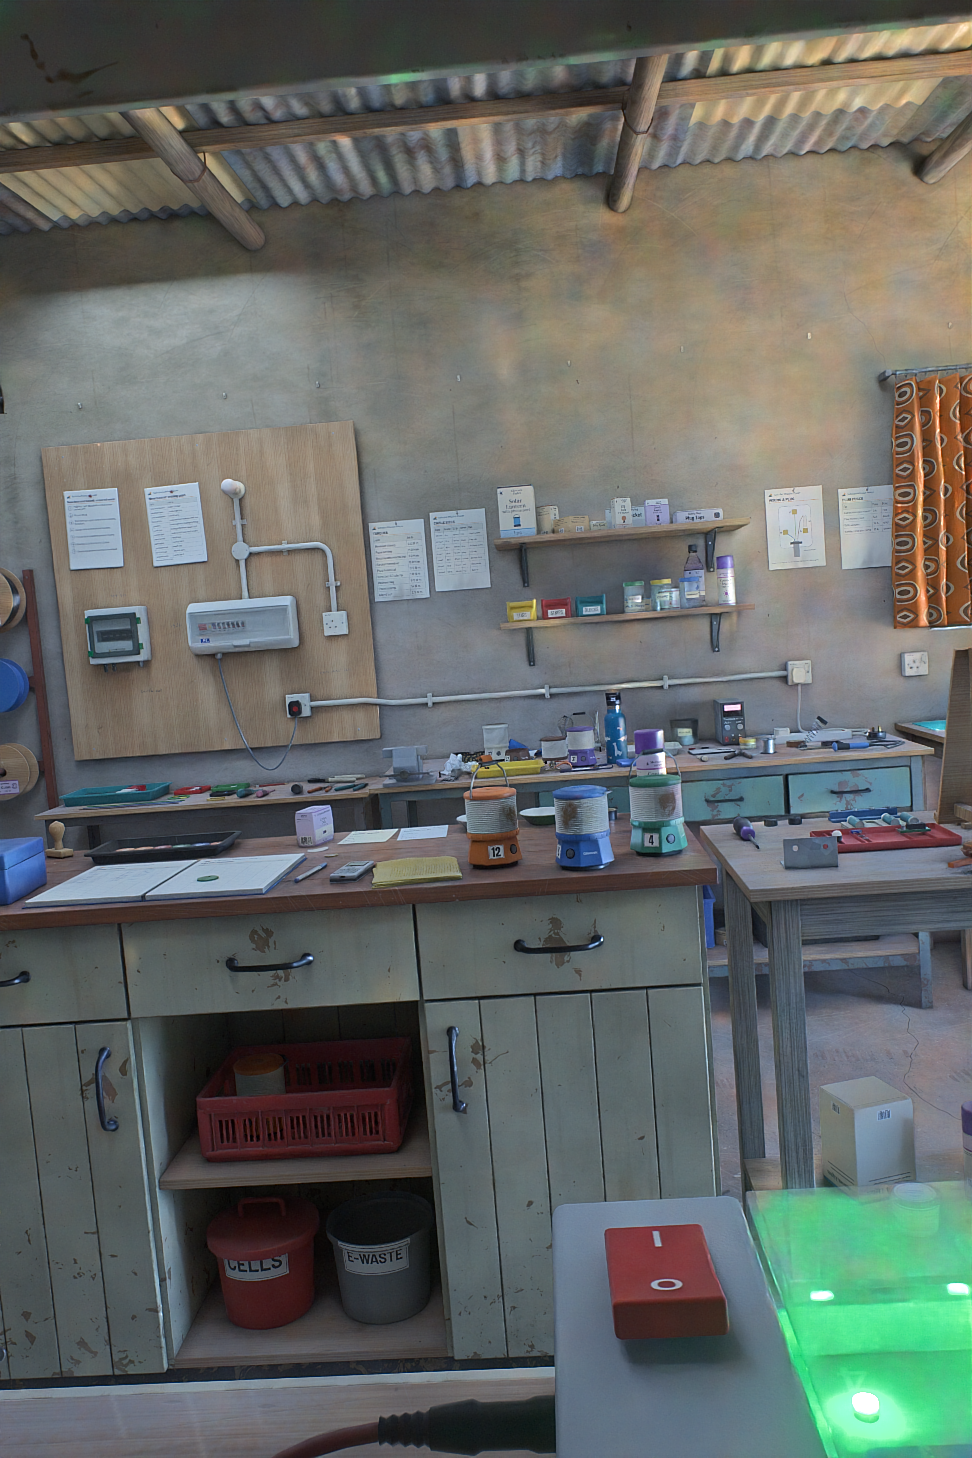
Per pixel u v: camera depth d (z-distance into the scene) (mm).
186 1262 2147
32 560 4521
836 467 4339
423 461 4412
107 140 3556
